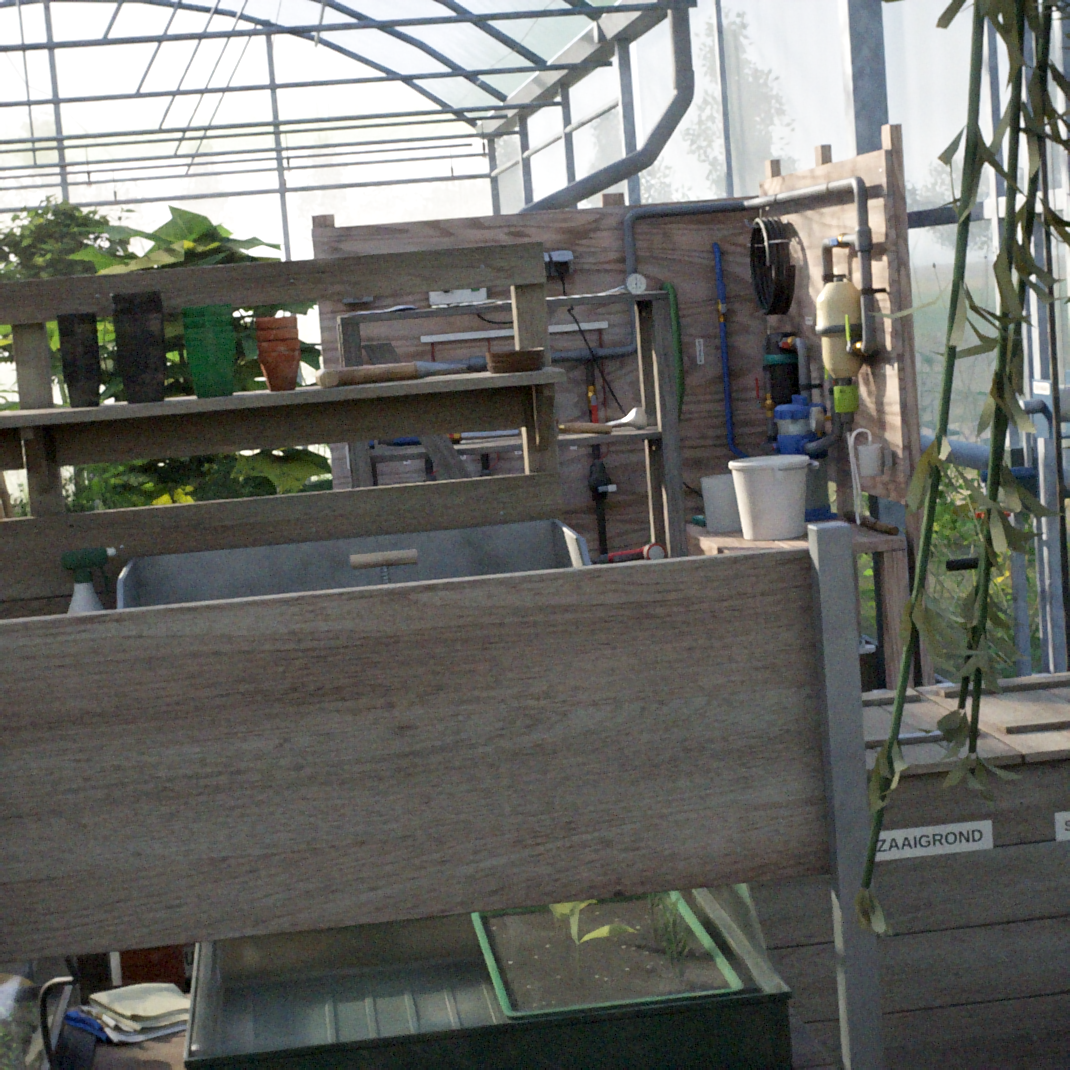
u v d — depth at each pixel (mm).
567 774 1872
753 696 1885
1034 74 346
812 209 6214
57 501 4224
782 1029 2013
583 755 1872
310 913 1859
